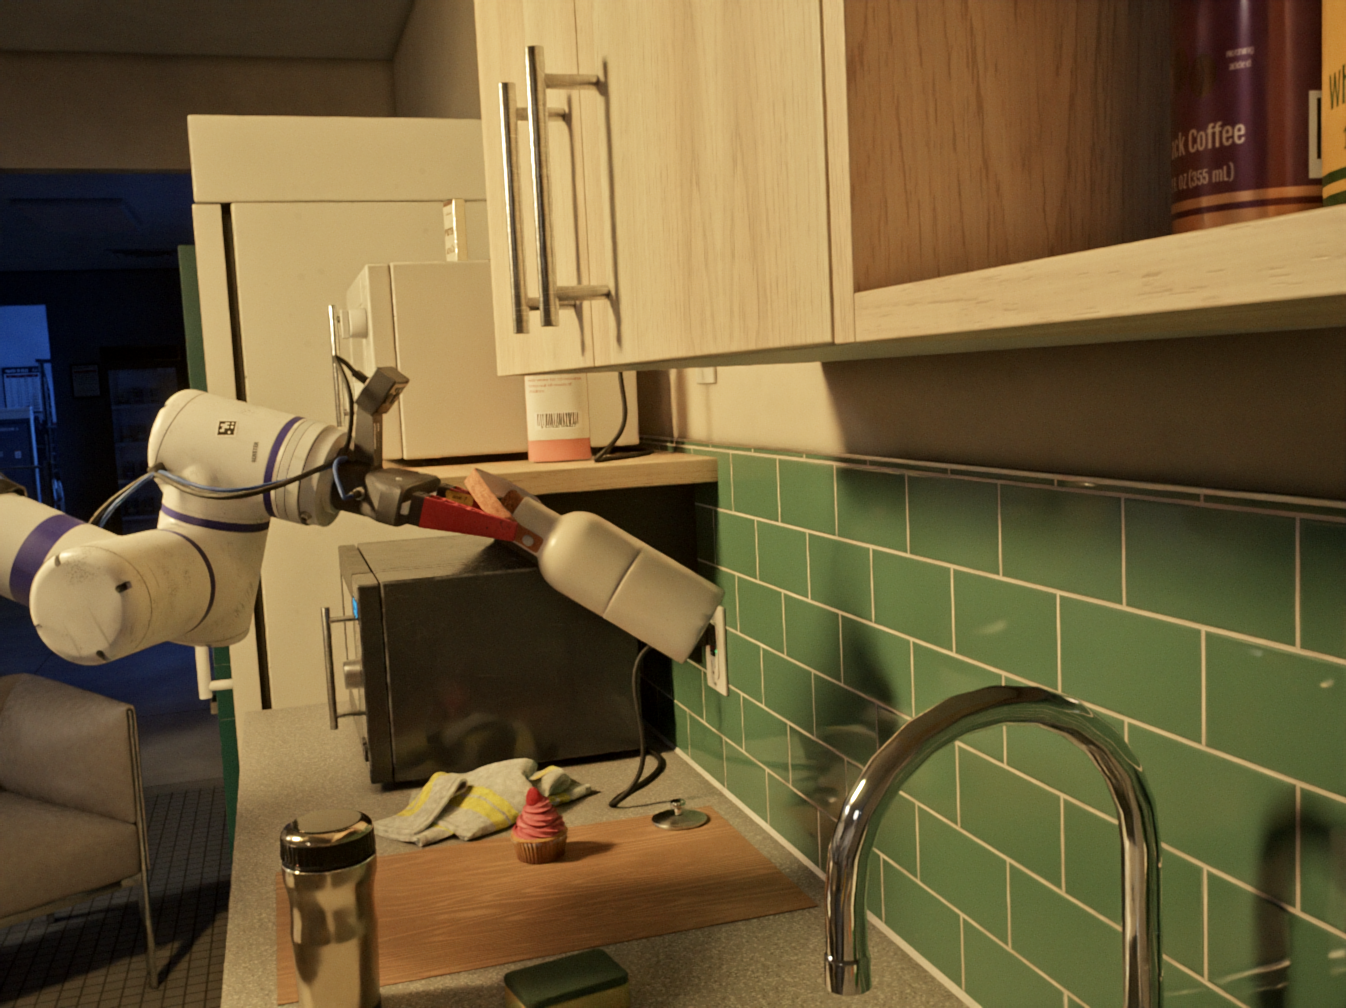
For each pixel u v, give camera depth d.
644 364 0.806
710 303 0.617
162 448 1.178
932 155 0.472
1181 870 0.809
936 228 0.475
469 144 2.366
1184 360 0.785
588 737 1.811
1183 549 0.785
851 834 0.679
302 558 2.335
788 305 0.526
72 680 6.852
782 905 1.300
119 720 3.109
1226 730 0.760
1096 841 0.894
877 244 0.469
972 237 0.480
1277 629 0.715
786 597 1.413
